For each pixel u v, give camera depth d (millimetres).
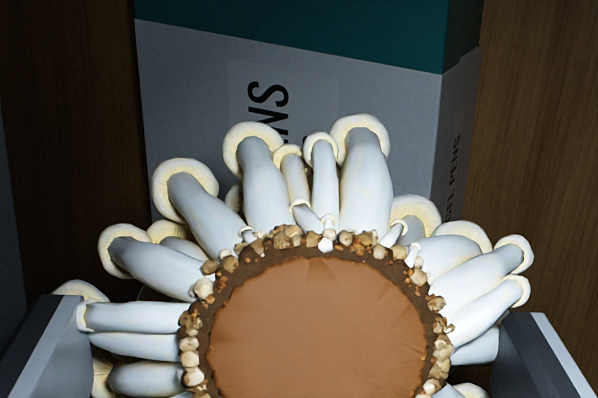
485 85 446
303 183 173
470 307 162
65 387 151
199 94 410
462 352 173
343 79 387
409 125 390
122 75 498
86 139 527
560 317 504
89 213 554
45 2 487
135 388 171
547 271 491
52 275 589
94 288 191
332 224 153
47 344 144
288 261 149
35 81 515
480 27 430
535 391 156
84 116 519
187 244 171
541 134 452
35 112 526
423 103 383
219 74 402
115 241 180
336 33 378
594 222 469
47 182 551
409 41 371
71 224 563
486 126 457
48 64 507
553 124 447
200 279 147
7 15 498
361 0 368
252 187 163
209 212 164
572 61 429
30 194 559
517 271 187
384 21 370
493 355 183
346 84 388
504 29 430
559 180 462
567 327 506
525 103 446
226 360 149
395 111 388
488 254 173
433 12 363
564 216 471
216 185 189
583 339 507
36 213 566
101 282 581
